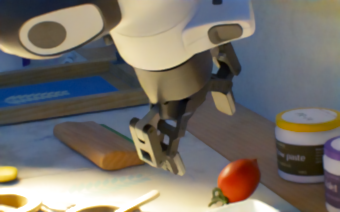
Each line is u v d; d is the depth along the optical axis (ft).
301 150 4.385
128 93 6.124
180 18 2.513
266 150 5.027
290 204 4.180
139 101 6.162
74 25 2.368
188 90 2.750
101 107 6.081
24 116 5.917
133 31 2.517
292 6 5.145
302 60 5.121
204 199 4.322
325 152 3.986
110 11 2.385
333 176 3.931
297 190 4.357
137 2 2.415
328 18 4.745
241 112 5.866
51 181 4.728
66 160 5.077
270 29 5.487
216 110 5.957
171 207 4.245
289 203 4.197
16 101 6.494
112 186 4.593
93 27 2.392
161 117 2.844
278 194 4.333
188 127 5.597
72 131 5.267
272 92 5.591
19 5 2.314
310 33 4.975
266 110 5.720
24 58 7.550
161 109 2.825
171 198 4.366
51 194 4.526
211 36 2.585
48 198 4.470
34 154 5.229
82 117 5.995
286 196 4.287
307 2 4.955
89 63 7.251
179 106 2.875
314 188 4.367
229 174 4.137
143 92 6.158
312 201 4.195
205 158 4.954
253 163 4.175
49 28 2.360
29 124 5.903
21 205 4.197
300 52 5.132
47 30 2.363
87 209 3.988
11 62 7.483
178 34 2.544
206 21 2.556
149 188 4.529
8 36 2.380
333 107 4.833
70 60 7.612
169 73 2.675
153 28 2.498
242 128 5.496
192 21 2.553
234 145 5.162
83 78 7.115
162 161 2.905
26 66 7.587
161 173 4.750
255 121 5.631
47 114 5.967
